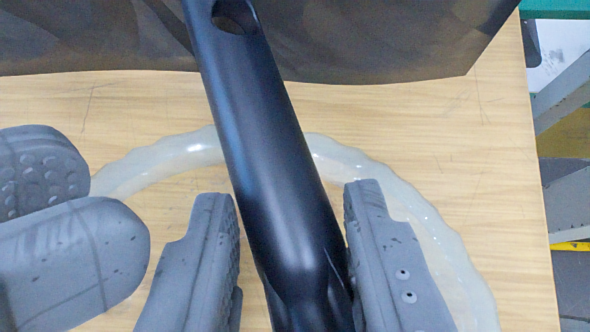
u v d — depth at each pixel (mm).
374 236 98
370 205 109
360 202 111
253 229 119
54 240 66
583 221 390
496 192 327
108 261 76
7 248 63
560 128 1245
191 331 79
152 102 364
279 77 133
